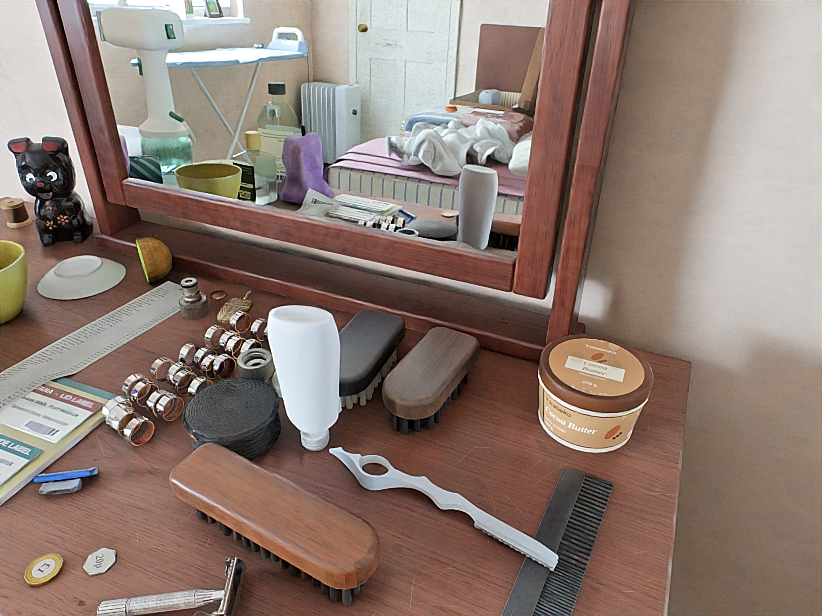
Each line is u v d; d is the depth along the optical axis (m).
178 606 0.390
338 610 0.398
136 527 0.453
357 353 0.560
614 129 0.564
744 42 0.491
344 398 0.562
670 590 0.834
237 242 0.804
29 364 0.609
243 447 0.497
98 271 0.746
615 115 0.558
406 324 0.667
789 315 0.583
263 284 0.732
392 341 0.582
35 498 0.475
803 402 0.621
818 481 0.658
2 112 0.919
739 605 0.795
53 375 0.591
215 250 0.783
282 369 0.471
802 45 0.477
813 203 0.527
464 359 0.554
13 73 0.866
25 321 0.682
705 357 0.640
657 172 0.567
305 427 0.499
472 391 0.583
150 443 0.524
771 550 0.730
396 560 0.429
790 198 0.533
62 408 0.547
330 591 0.400
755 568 0.754
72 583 0.415
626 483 0.489
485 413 0.557
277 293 0.730
